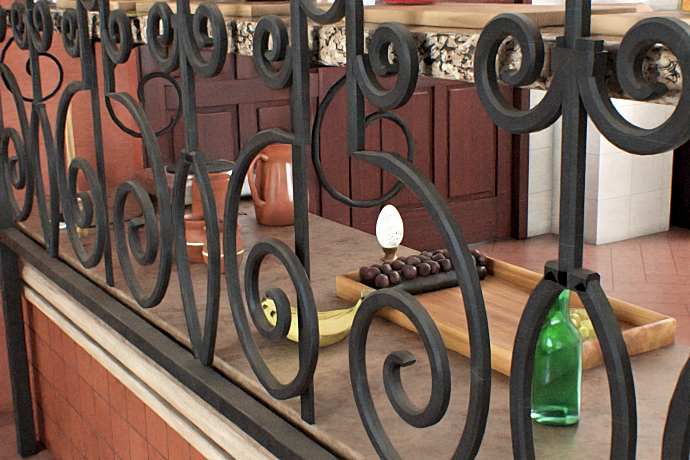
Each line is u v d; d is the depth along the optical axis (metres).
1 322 2.862
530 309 0.884
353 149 1.090
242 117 3.845
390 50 1.062
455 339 1.587
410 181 1.008
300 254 1.293
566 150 0.818
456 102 4.369
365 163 4.177
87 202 1.920
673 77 0.760
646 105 4.535
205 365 1.532
